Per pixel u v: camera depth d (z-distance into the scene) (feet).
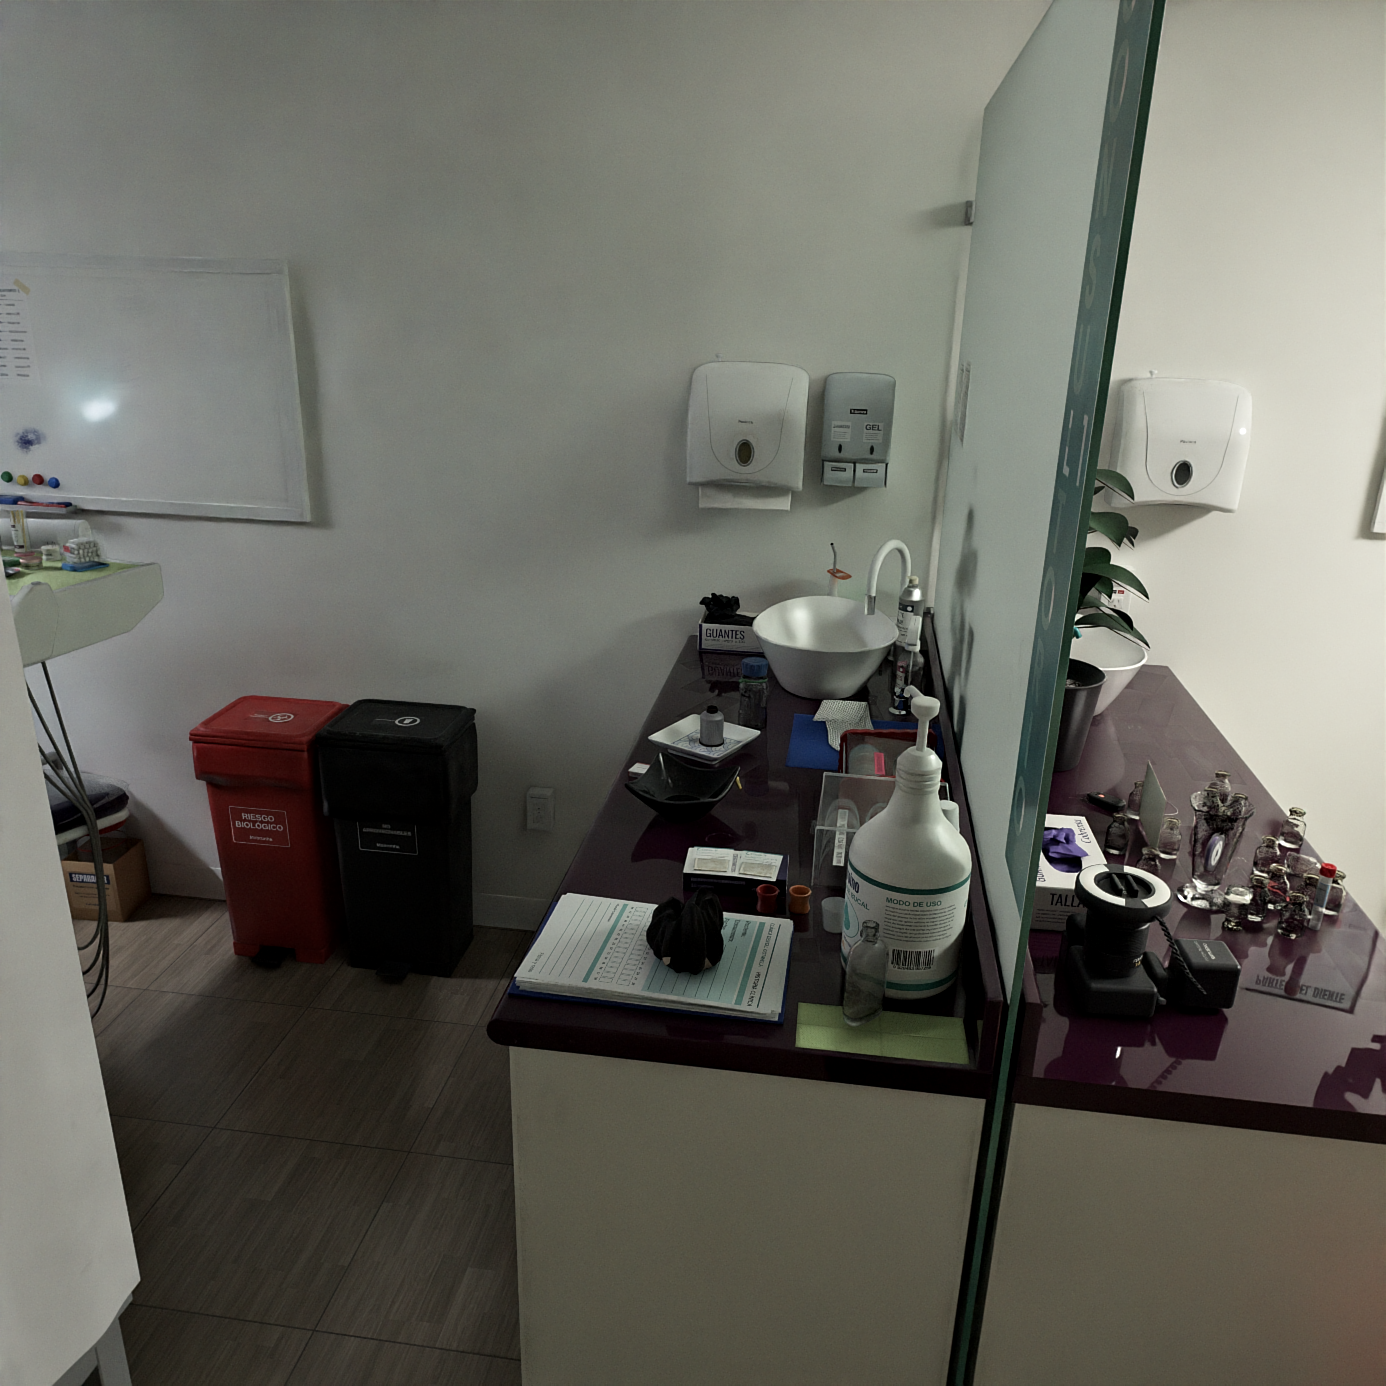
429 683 10.103
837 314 8.591
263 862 9.817
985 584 5.882
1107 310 3.387
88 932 10.544
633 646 9.723
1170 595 8.967
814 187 8.314
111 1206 3.230
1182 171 7.962
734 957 4.888
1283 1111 4.201
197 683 10.421
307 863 9.764
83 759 10.872
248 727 9.518
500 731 10.170
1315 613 8.864
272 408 9.397
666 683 8.421
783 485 8.722
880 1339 4.905
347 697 10.262
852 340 8.639
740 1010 4.569
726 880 5.503
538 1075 4.669
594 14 8.124
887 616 9.333
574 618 9.709
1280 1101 4.203
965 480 7.341
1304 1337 4.597
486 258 8.797
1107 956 4.643
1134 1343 4.725
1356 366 8.233
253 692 10.374
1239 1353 4.669
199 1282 6.936
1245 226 8.025
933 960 4.641
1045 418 4.378
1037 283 4.843
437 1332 6.655
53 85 8.794
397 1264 7.104
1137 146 3.217
